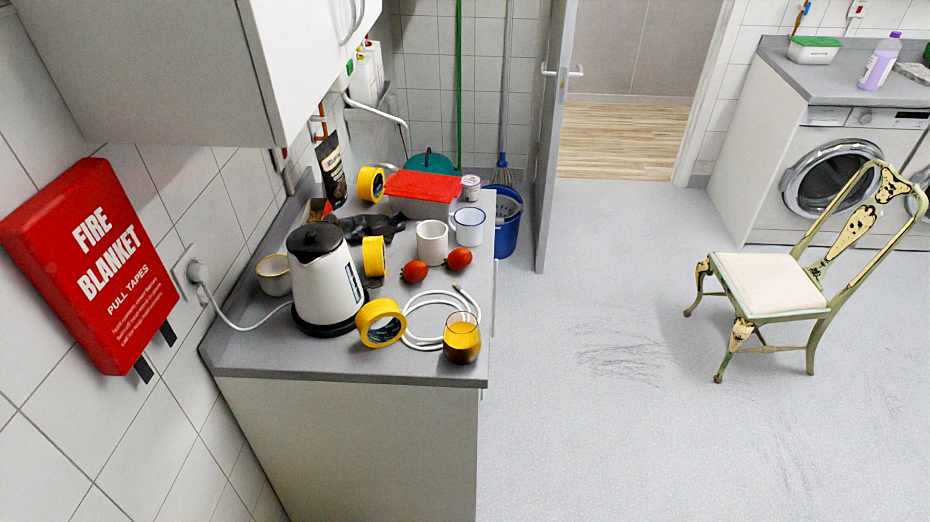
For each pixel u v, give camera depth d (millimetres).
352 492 1447
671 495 1803
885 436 1994
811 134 2435
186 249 1003
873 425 2029
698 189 3322
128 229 787
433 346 1139
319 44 853
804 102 2294
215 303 1067
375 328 1176
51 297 682
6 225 614
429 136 3175
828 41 2501
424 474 1359
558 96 2036
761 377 2196
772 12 2633
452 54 2840
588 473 1858
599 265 2734
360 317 1086
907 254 2849
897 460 1919
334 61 933
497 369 2203
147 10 627
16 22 639
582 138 3833
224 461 1188
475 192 1541
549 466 1876
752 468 1884
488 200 1581
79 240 696
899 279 2690
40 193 667
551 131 2146
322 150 1408
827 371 2226
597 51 4067
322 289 1081
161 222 929
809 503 1791
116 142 750
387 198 1580
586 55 4091
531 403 2077
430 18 2722
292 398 1150
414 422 1194
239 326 1174
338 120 1921
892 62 2207
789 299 1947
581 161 3572
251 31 640
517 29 2739
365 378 1089
